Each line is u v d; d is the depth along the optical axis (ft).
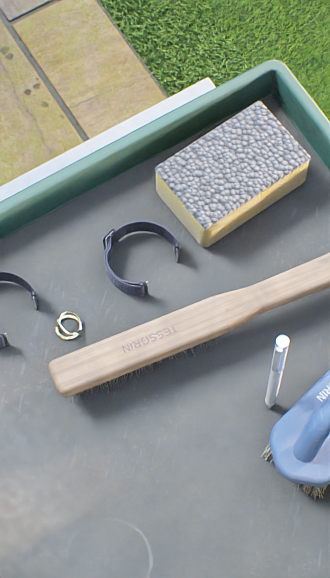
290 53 7.653
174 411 3.738
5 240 3.943
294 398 3.750
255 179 3.853
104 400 3.752
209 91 4.001
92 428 3.720
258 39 7.677
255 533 3.603
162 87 7.536
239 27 7.723
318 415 3.444
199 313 3.710
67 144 7.375
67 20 7.688
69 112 7.470
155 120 3.960
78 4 7.730
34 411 3.740
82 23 7.679
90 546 3.592
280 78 4.021
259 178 3.855
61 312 3.854
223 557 3.579
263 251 3.924
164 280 3.891
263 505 3.633
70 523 3.617
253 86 4.041
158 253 3.924
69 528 3.612
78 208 3.982
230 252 3.923
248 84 4.014
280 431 3.578
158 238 3.942
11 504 3.638
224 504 3.635
